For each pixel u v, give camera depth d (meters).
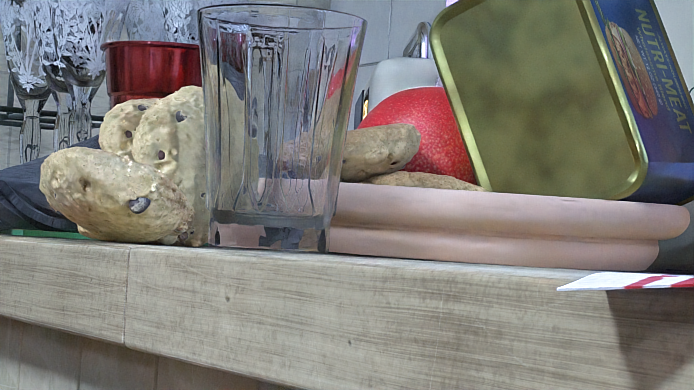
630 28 0.773
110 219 0.648
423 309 0.397
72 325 0.655
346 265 0.438
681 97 0.795
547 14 0.754
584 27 0.744
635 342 0.320
